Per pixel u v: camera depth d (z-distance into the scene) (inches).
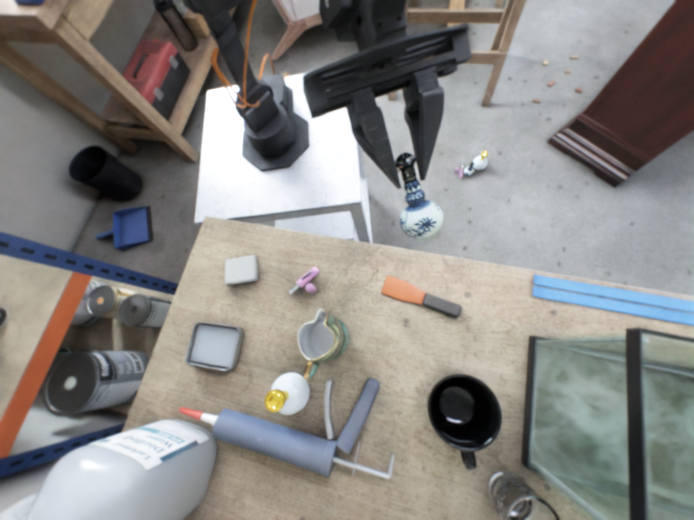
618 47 65.88
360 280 24.35
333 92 9.65
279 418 22.19
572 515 18.16
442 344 22.02
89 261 25.58
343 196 30.25
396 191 63.66
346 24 10.13
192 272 26.85
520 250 56.27
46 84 57.93
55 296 24.11
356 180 30.57
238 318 24.94
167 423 21.73
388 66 10.75
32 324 23.65
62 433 31.62
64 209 68.62
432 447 20.23
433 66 9.92
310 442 19.85
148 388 24.33
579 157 58.43
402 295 23.26
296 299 24.68
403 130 67.86
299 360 23.20
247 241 26.94
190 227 68.69
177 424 21.91
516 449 19.51
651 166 57.26
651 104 45.26
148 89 60.25
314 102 9.63
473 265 23.36
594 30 68.08
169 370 24.51
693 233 52.78
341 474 20.55
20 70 54.14
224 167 33.55
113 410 37.84
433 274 23.61
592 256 54.10
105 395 32.38
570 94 64.27
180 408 22.31
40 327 23.47
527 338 21.31
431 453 20.14
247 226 27.40
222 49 21.74
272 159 32.47
